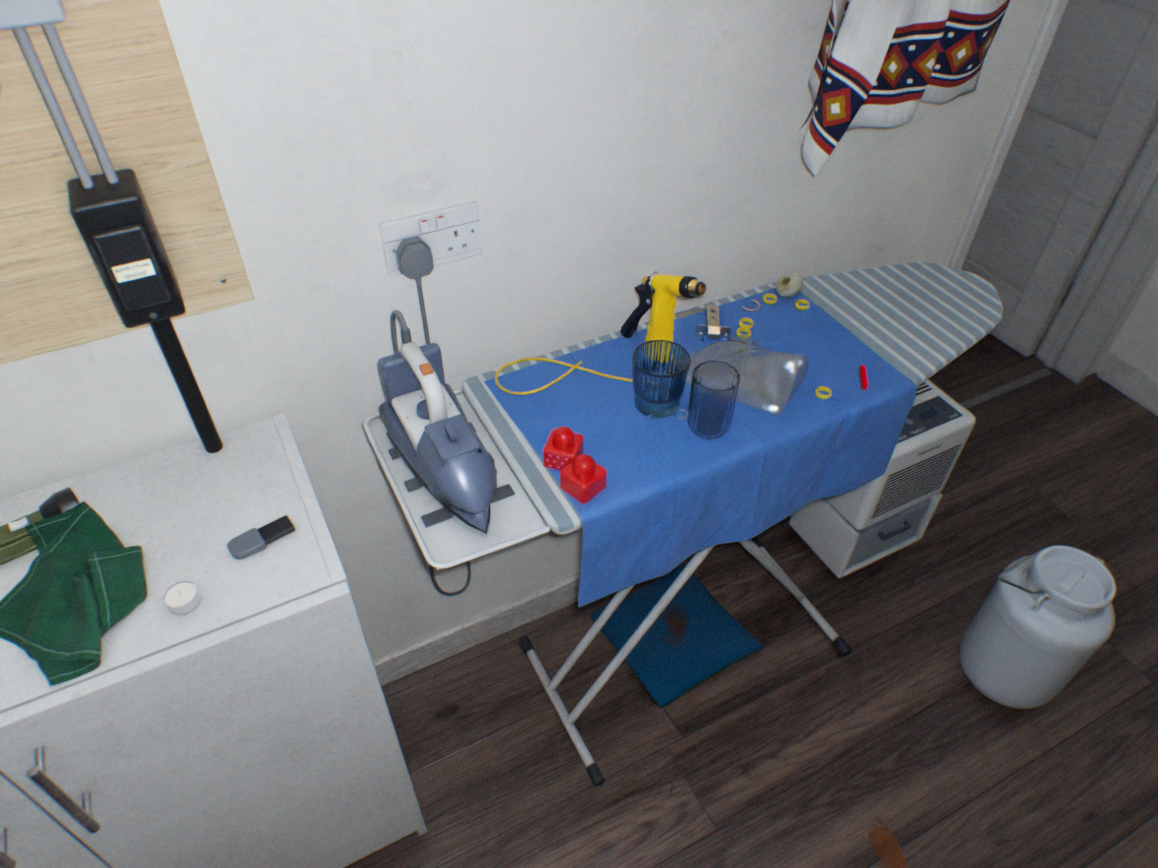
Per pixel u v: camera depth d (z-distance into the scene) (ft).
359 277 3.799
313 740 3.829
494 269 4.134
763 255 5.027
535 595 6.221
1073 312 8.292
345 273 3.752
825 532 6.565
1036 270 8.384
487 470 3.406
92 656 2.973
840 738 5.742
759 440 3.839
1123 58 7.043
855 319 4.566
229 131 3.131
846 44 3.617
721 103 4.142
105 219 2.854
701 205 4.521
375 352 4.114
